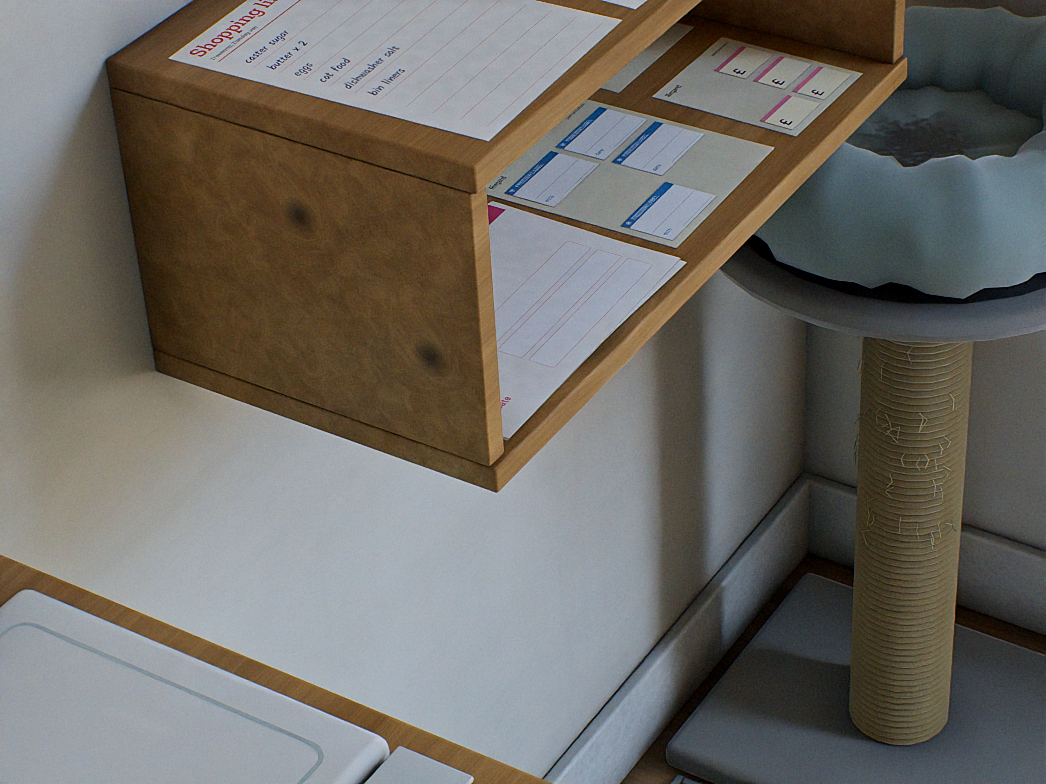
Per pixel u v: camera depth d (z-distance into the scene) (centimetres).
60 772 112.5
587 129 173.4
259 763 112.3
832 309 190.2
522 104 136.6
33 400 146.5
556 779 222.3
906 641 225.2
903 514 217.1
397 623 191.8
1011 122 202.9
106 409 152.7
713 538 240.7
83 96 142.5
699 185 166.9
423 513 190.4
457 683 203.3
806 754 232.6
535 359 151.8
